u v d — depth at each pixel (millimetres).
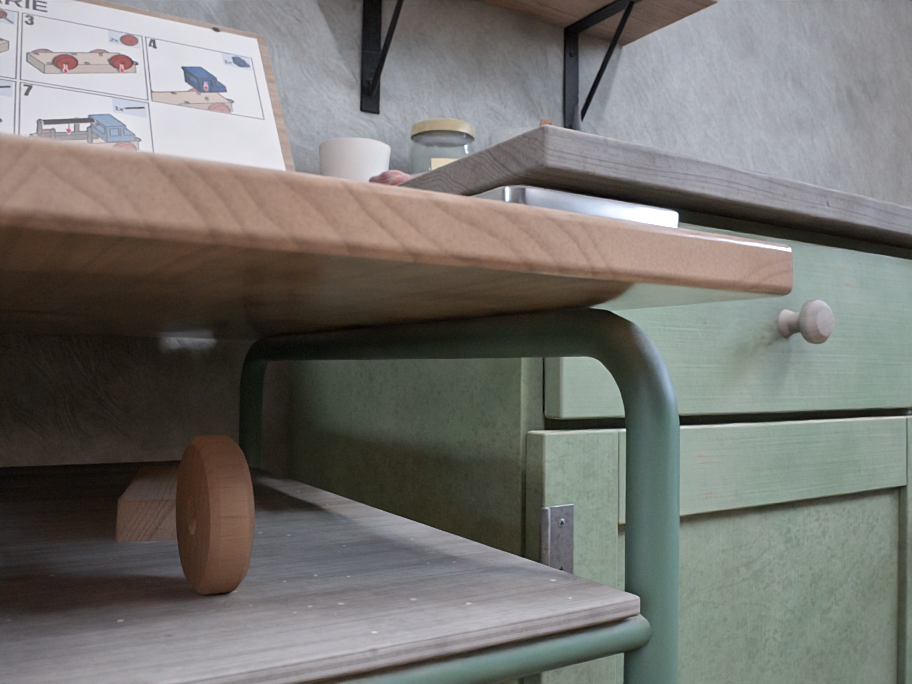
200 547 292
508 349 398
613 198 558
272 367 856
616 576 519
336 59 908
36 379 736
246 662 230
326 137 898
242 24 852
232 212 187
